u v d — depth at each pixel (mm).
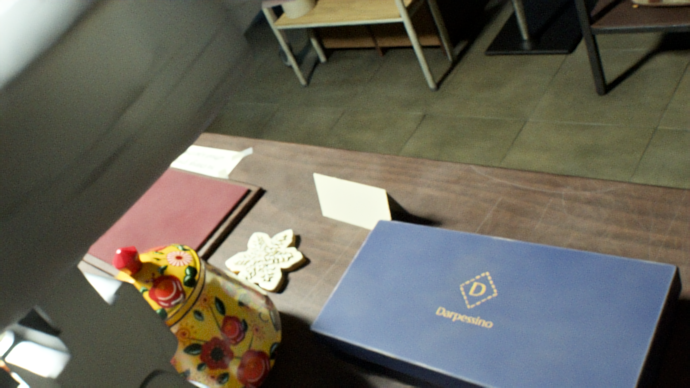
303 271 659
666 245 493
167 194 865
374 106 2418
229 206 778
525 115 2002
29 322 139
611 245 515
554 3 2306
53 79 99
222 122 2885
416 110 2280
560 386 411
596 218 539
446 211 624
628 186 547
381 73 2555
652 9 1708
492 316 470
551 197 577
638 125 1765
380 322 513
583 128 1851
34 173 100
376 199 630
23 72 98
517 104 2054
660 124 1732
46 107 99
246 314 548
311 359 576
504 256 502
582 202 557
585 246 526
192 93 114
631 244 507
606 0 1826
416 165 691
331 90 2642
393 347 491
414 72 2451
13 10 107
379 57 2646
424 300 508
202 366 522
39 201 102
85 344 134
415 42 2200
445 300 499
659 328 411
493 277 493
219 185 821
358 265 567
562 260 475
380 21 2231
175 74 111
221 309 534
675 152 1646
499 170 630
